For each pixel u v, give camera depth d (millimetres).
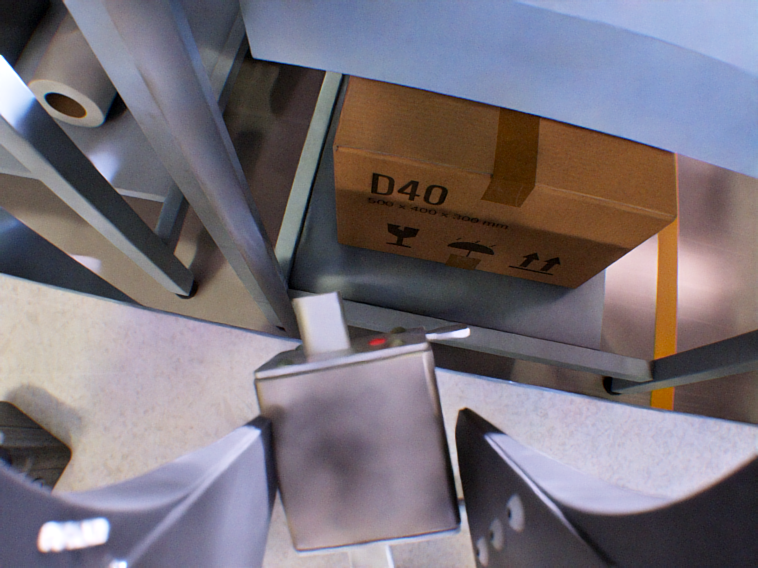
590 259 715
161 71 122
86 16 223
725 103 291
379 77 343
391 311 794
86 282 343
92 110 805
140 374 240
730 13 90
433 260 831
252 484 108
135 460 229
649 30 101
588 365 794
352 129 558
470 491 126
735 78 269
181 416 237
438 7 275
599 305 844
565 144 575
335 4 286
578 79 306
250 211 222
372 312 791
